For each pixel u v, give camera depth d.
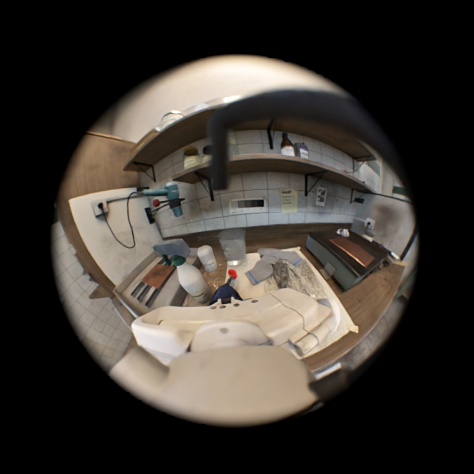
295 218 0.521
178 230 0.618
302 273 0.274
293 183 0.408
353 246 0.181
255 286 0.274
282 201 0.474
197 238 0.623
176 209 0.409
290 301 0.069
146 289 0.238
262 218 0.544
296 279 0.259
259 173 0.405
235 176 0.423
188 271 0.184
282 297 0.084
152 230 0.531
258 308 0.074
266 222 0.555
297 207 0.481
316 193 0.409
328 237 0.285
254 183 0.438
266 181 0.425
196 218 0.564
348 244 0.202
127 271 0.283
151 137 0.129
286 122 0.160
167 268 0.361
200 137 0.271
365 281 0.107
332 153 0.219
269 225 0.544
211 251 0.341
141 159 0.213
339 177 0.217
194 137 0.256
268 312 0.065
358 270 0.102
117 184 0.194
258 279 0.295
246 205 0.507
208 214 0.548
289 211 0.500
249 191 0.465
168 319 0.052
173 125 0.125
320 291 0.186
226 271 0.359
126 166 0.172
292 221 0.534
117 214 0.228
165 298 0.231
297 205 0.475
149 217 0.491
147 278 0.291
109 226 0.166
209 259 0.338
